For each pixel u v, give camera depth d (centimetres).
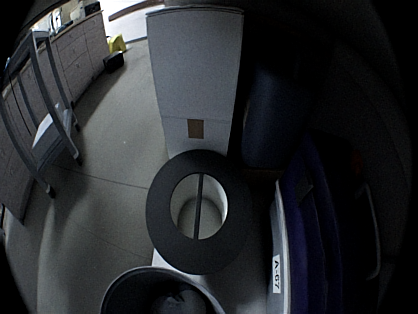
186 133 40.2
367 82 15.1
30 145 47.8
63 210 50.3
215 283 35.5
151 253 47.3
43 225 40.7
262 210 47.4
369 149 19.7
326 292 10.6
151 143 76.0
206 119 36.1
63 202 52.8
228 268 37.8
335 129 39.0
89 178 63.0
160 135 79.1
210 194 46.0
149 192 35.7
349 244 10.5
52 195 50.4
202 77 28.6
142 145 75.3
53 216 46.5
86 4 74.9
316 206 18.7
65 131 50.2
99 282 37.0
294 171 27.7
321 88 43.1
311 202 20.4
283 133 33.8
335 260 11.1
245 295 32.9
